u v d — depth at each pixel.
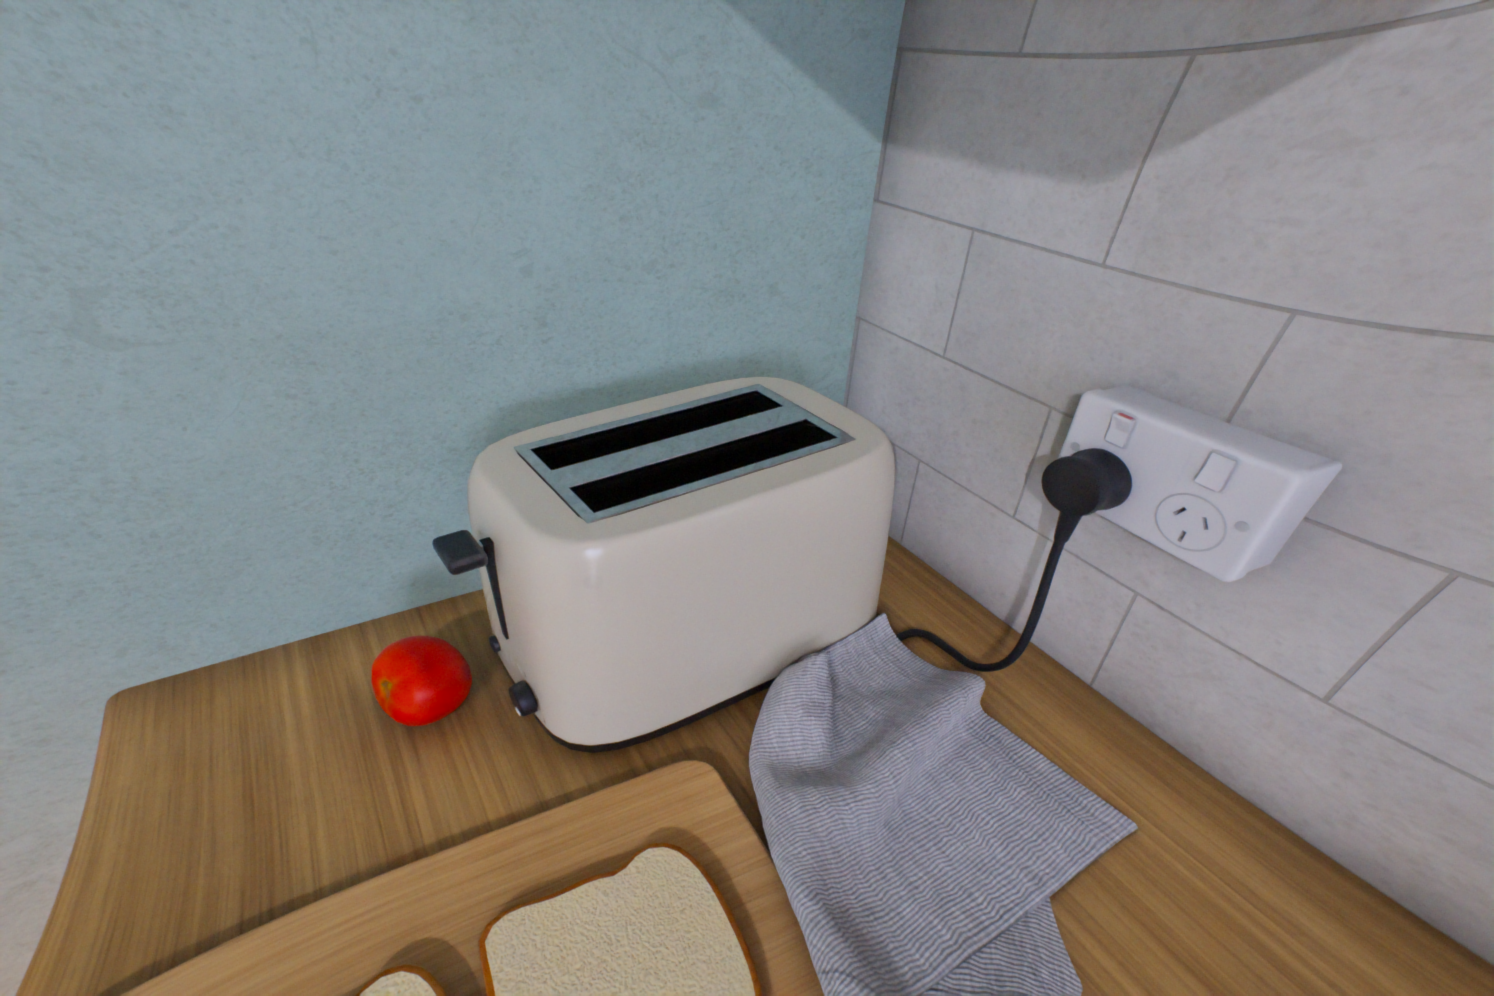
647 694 0.482
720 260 0.572
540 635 0.446
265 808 0.482
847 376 0.697
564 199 0.498
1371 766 0.429
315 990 0.387
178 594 0.539
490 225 0.487
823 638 0.550
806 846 0.427
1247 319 0.401
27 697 0.541
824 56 0.522
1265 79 0.378
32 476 0.464
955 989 0.393
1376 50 0.353
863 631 0.574
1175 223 0.416
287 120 0.417
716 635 0.483
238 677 0.570
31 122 0.389
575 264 0.525
